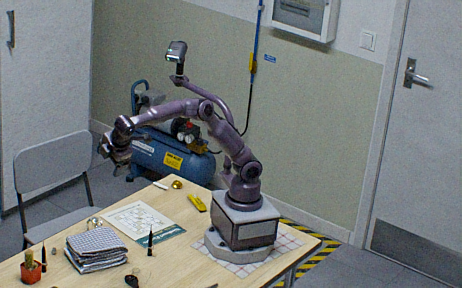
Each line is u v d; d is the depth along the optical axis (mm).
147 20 4915
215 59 4710
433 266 4288
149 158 4765
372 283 4251
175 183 3426
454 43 3857
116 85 5226
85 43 4459
